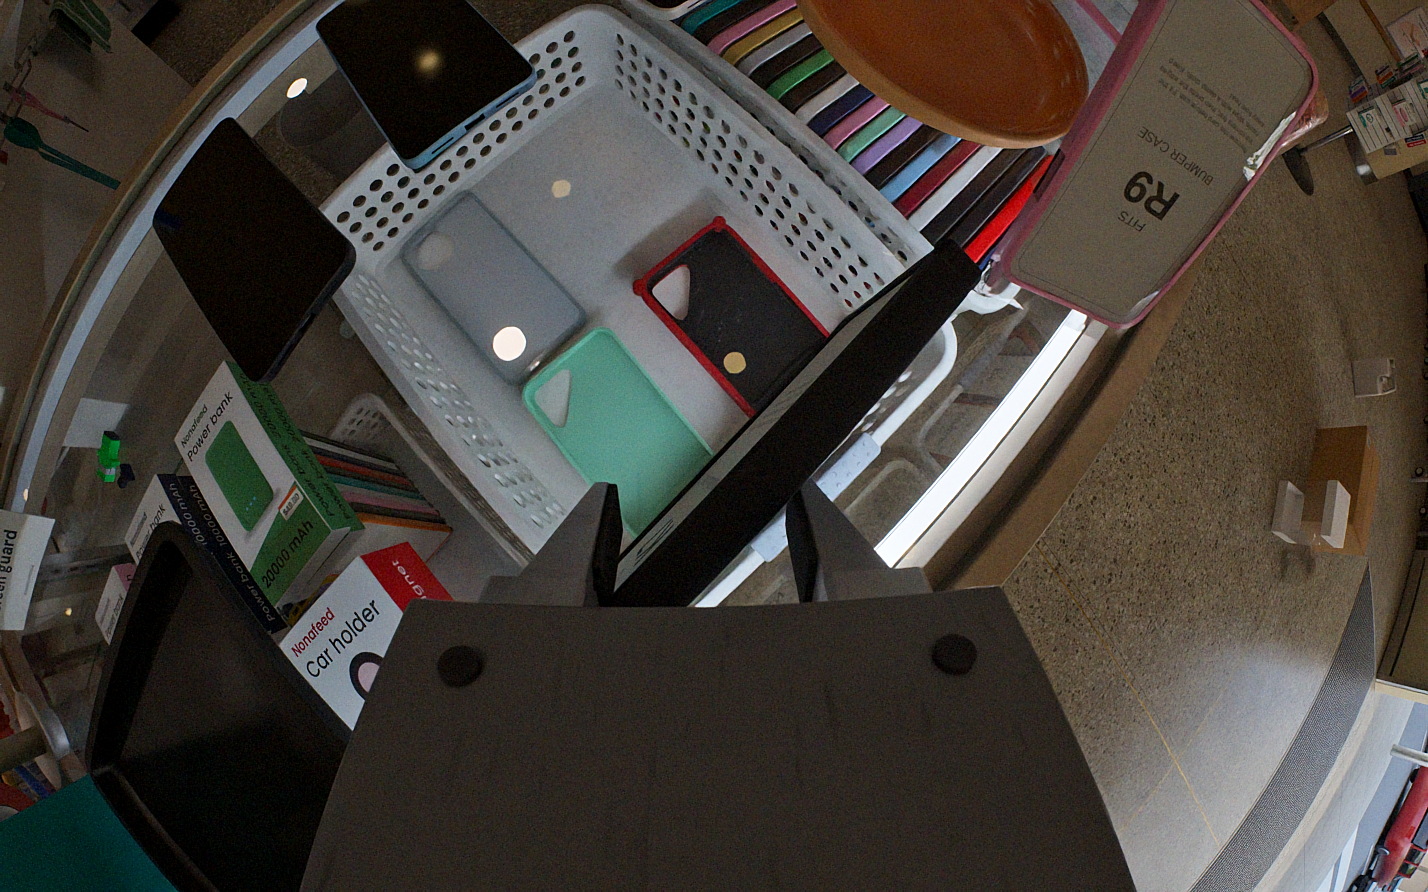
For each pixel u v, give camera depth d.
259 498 0.296
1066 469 0.209
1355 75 2.052
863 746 0.055
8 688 0.130
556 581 0.094
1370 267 1.600
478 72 0.187
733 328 0.374
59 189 0.253
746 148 0.317
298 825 0.169
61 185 0.257
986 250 0.318
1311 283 1.440
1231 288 1.344
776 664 0.066
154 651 0.164
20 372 0.166
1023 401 0.246
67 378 0.183
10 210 0.160
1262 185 1.423
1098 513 1.237
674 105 0.336
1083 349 0.234
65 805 0.097
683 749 0.056
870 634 0.070
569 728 0.058
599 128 0.377
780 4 0.314
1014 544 0.205
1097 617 1.228
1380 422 1.523
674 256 0.363
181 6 1.013
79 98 0.305
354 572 0.283
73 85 0.285
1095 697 1.222
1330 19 1.859
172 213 0.167
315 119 0.921
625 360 0.369
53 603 0.236
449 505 0.615
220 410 0.294
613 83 0.367
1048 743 0.052
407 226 0.351
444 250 0.363
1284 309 1.390
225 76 0.181
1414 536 1.631
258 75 0.193
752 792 0.051
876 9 0.202
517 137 0.365
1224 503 1.298
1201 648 1.273
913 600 0.075
